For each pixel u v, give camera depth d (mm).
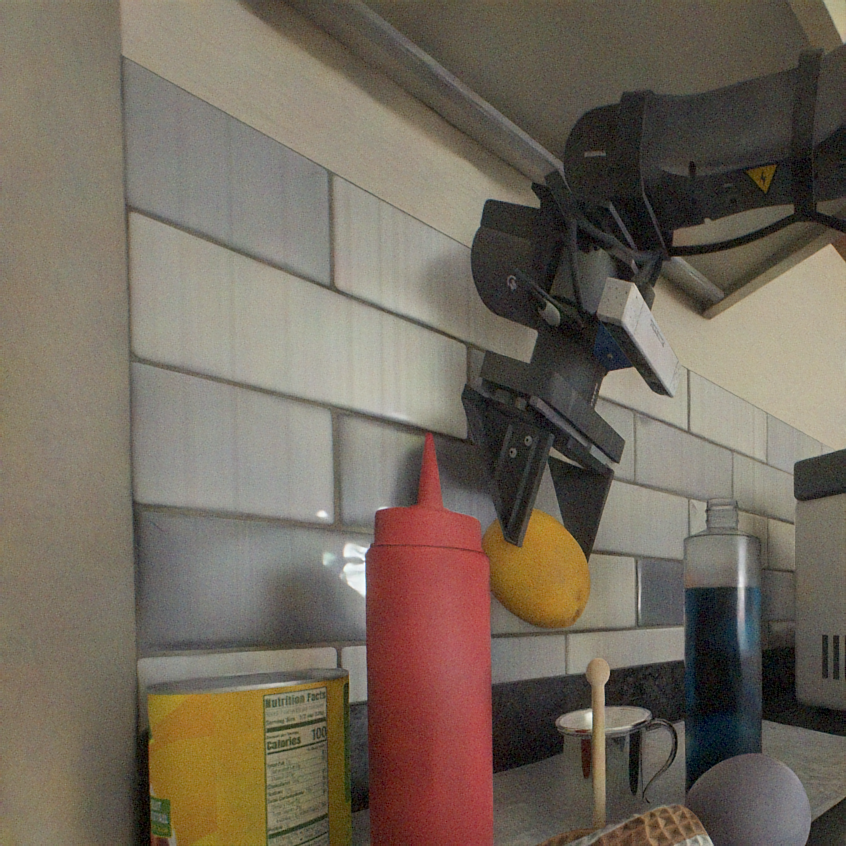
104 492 232
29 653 150
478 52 371
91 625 209
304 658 346
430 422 409
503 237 355
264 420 329
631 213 351
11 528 140
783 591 851
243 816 217
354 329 368
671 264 571
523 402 335
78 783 189
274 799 225
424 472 222
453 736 210
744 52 373
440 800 207
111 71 261
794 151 307
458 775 212
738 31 359
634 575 589
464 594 215
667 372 370
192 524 304
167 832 209
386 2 340
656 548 613
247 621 324
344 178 365
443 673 207
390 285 386
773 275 605
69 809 179
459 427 428
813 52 296
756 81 309
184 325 301
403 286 393
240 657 321
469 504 435
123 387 272
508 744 450
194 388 304
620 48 370
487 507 447
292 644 343
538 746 474
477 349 442
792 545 875
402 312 393
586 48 369
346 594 365
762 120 308
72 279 194
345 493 365
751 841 235
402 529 203
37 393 160
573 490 403
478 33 359
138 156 286
